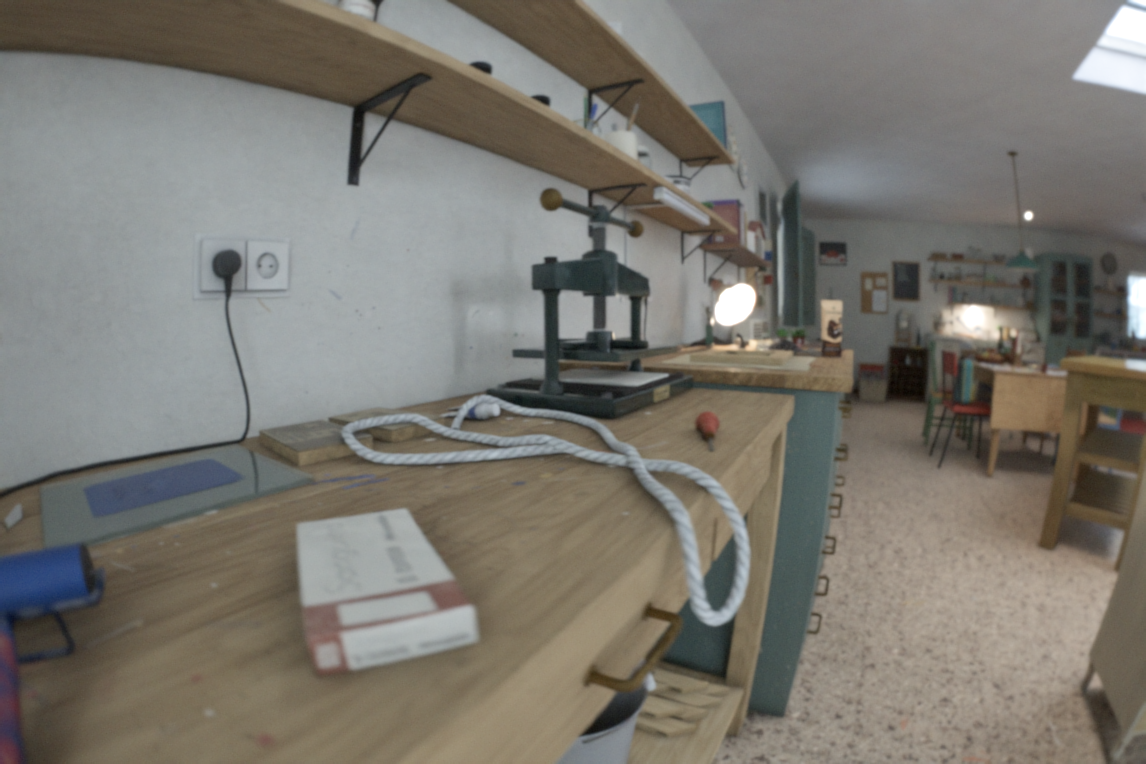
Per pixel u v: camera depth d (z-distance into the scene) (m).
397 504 0.400
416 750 0.146
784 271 4.352
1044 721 0.749
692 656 1.197
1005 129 2.450
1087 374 1.478
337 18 0.443
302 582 0.219
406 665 0.197
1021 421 2.534
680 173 2.027
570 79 1.262
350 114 0.705
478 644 0.218
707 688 1.001
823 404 0.979
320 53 0.509
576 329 1.383
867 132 3.162
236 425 0.596
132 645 0.159
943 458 3.271
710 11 1.916
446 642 0.210
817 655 1.321
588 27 0.981
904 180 4.178
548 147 1.002
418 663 0.199
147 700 0.129
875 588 1.660
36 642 0.125
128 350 0.448
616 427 0.705
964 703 0.944
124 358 0.443
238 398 0.598
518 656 0.211
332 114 0.675
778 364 1.164
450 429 0.629
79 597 0.147
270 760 0.124
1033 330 5.114
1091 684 0.780
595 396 0.785
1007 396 2.581
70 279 0.365
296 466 0.487
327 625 0.186
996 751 0.733
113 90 0.359
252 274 0.591
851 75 2.335
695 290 2.265
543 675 0.217
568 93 1.260
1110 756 0.495
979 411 2.857
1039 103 1.926
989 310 5.468
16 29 0.180
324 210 0.695
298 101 0.615
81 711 0.103
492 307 1.075
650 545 0.331
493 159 1.031
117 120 0.377
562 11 0.909
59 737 0.083
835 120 3.051
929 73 2.070
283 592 0.244
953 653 1.171
